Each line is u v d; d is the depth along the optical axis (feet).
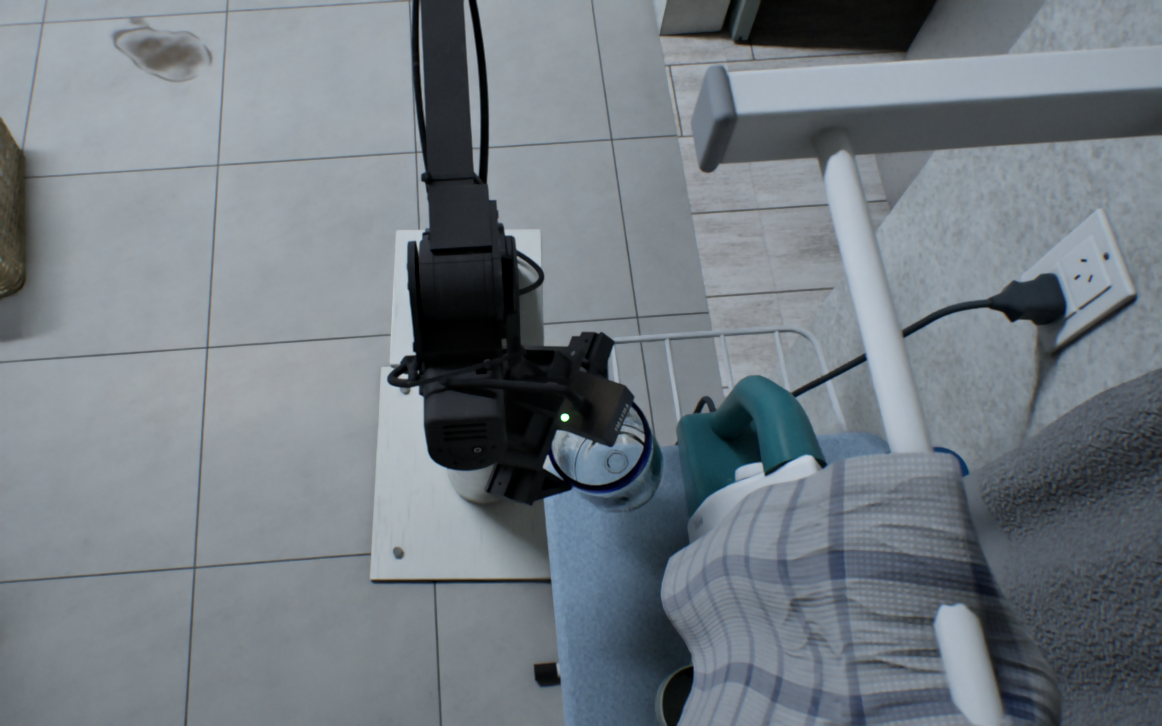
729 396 2.731
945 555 0.673
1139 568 1.348
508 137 7.050
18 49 7.392
